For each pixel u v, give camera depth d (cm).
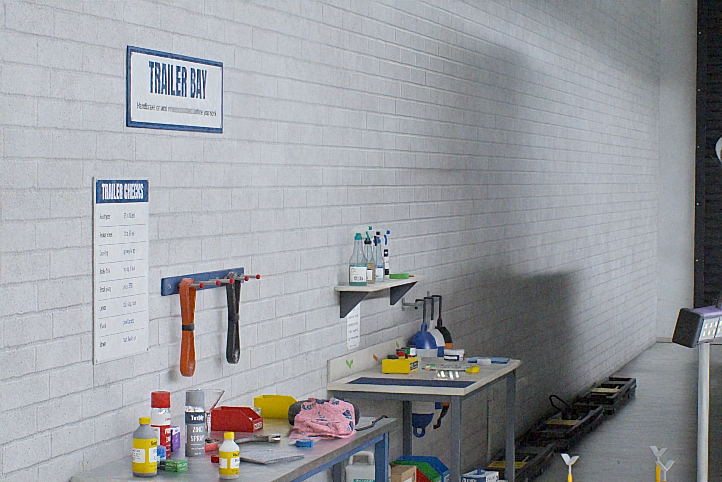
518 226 1226.8
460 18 1046.6
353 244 839.7
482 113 1109.1
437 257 1001.2
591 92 1530.1
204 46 649.9
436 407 947.8
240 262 690.6
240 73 687.1
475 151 1091.5
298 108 756.7
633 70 1791.0
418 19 951.2
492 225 1143.5
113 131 573.7
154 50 603.1
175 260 626.4
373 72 868.1
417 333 933.4
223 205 671.6
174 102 620.8
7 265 505.0
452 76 1029.3
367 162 860.5
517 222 1223.1
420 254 963.7
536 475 1093.7
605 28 1602.9
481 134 1107.3
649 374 1685.1
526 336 1261.7
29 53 515.9
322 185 791.2
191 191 640.0
